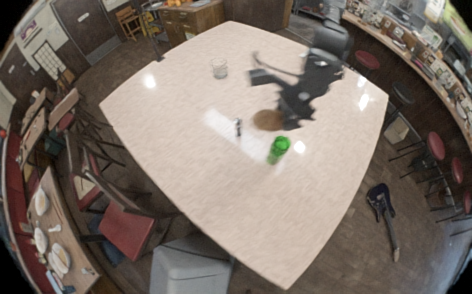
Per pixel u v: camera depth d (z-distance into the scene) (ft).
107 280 2.825
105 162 4.882
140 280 3.231
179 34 5.900
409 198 3.988
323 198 1.849
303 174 1.993
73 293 1.151
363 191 4.289
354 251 3.513
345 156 2.077
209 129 2.299
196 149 2.171
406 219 3.676
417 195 3.983
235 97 2.541
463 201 1.946
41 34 3.046
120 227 2.698
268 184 1.954
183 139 2.241
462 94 1.950
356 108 2.443
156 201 4.343
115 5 6.237
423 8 4.723
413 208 3.799
